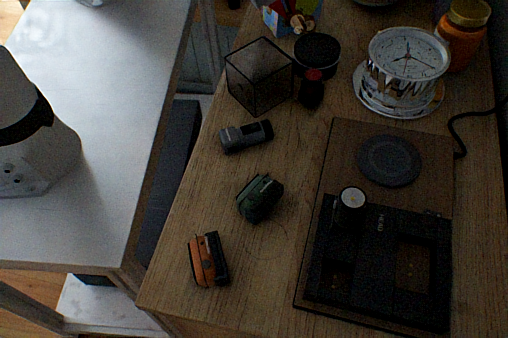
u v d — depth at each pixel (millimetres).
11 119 621
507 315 483
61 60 908
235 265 530
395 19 779
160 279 524
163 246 548
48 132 689
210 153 628
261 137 613
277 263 529
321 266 484
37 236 678
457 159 603
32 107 645
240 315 496
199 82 1743
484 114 640
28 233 682
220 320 493
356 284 470
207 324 500
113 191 719
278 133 643
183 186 598
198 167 615
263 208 537
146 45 923
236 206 576
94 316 1190
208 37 1367
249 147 631
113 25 966
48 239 674
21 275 1422
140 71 879
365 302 459
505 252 524
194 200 584
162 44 923
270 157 619
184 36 969
